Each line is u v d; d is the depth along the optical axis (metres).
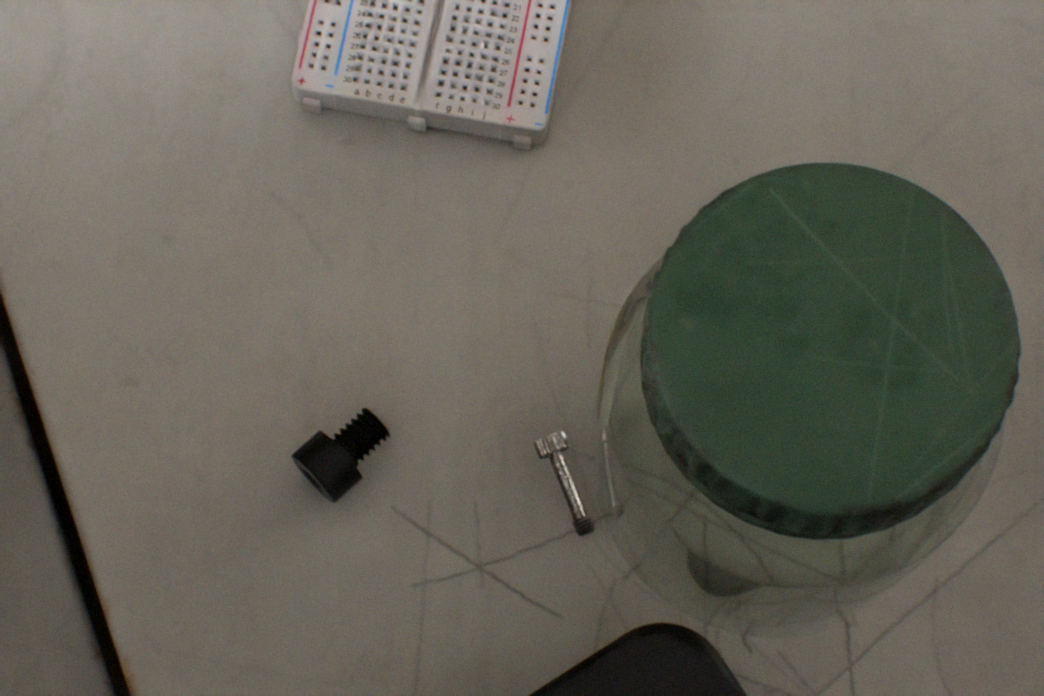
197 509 0.455
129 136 0.478
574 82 0.483
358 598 0.450
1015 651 0.449
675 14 0.488
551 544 0.454
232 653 0.446
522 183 0.476
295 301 0.468
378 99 0.470
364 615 0.449
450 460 0.458
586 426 0.461
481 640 0.448
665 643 0.429
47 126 0.478
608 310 0.468
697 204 0.476
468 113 0.469
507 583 0.451
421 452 0.459
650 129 0.480
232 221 0.473
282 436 0.459
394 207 0.474
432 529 0.454
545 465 0.458
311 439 0.448
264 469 0.457
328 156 0.478
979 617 0.451
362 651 0.447
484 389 0.463
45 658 0.465
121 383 0.462
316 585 0.450
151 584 0.450
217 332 0.466
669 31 0.487
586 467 0.458
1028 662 0.448
